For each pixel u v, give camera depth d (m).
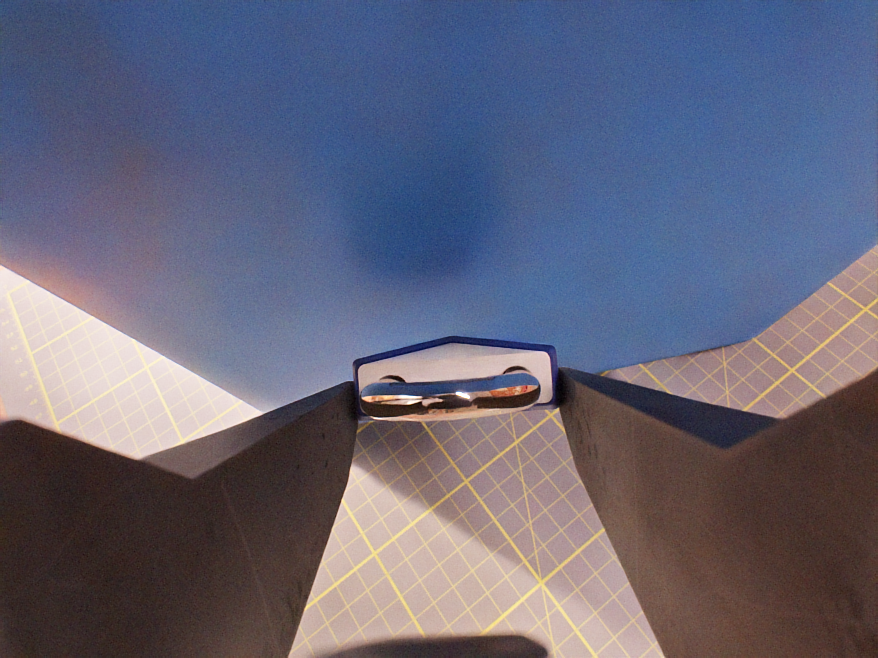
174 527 0.053
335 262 0.120
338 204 0.102
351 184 0.097
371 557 0.219
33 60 0.067
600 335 0.198
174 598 0.053
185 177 0.088
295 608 0.079
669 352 0.235
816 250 0.164
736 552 0.053
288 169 0.091
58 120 0.075
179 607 0.054
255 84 0.075
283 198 0.097
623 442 0.076
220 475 0.061
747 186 0.124
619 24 0.078
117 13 0.064
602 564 0.208
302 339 0.153
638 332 0.203
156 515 0.051
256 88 0.076
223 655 0.061
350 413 0.107
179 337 0.138
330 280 0.126
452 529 0.220
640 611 0.200
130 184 0.088
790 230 0.149
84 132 0.077
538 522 0.218
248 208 0.098
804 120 0.106
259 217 0.101
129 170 0.085
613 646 0.196
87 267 0.105
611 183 0.113
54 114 0.074
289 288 0.126
